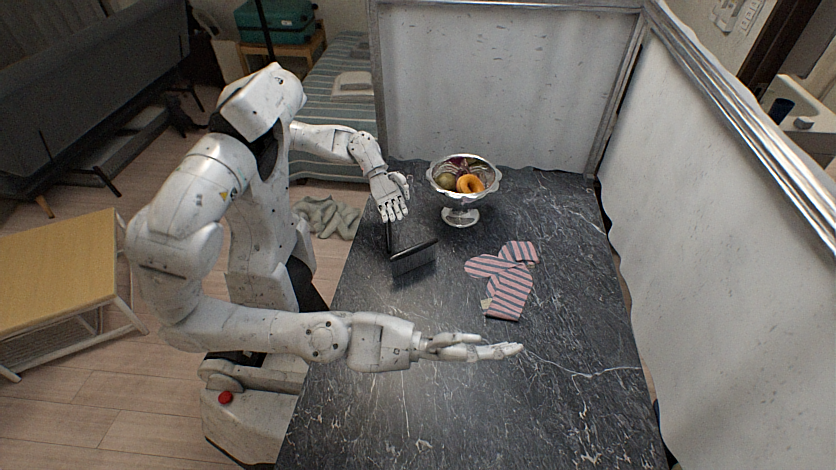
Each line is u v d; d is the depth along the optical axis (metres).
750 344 0.647
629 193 1.176
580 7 1.131
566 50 1.256
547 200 1.436
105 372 1.755
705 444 0.762
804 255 0.570
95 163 2.822
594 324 1.078
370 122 2.311
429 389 0.952
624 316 1.096
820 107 1.780
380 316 0.711
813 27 1.382
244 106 0.642
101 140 2.708
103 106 2.524
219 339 0.755
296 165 2.501
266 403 1.281
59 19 3.429
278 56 3.602
